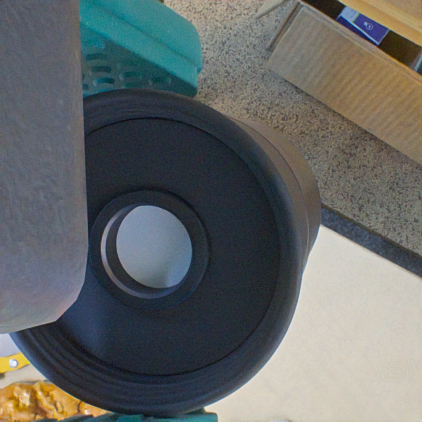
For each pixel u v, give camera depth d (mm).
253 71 943
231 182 115
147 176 117
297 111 944
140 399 115
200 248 115
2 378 407
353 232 1202
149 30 121
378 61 804
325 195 939
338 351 425
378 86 832
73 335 122
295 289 108
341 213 940
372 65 812
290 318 109
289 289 108
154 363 120
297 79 884
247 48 944
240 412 417
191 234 115
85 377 118
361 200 943
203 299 117
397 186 949
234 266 116
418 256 952
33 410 395
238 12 947
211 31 942
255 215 115
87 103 111
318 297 426
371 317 428
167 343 119
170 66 126
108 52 117
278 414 419
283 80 946
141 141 117
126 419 108
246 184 114
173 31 126
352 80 844
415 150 885
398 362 427
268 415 418
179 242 121
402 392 426
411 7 302
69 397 397
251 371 110
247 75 942
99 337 121
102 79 126
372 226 942
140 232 122
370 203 944
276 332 109
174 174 116
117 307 120
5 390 397
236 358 114
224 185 115
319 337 424
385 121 871
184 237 120
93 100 111
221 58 940
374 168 948
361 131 950
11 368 403
